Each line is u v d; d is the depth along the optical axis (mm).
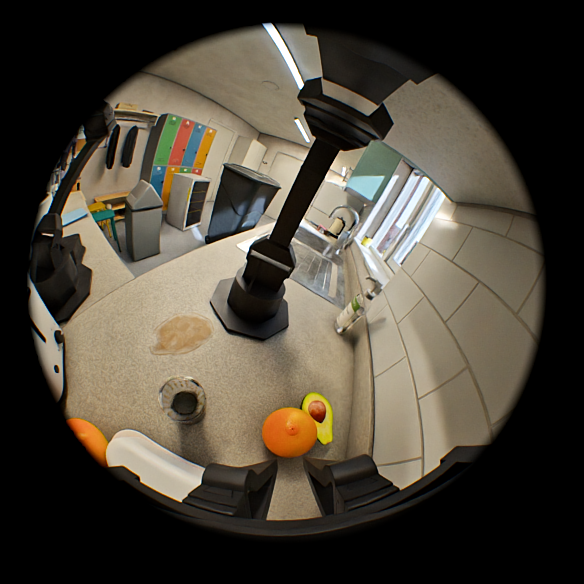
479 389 71
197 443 134
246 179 1488
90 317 155
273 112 1882
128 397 125
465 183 151
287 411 185
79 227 235
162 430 122
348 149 171
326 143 174
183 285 352
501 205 87
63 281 105
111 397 104
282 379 288
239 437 170
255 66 615
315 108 107
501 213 91
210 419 175
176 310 294
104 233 1234
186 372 215
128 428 90
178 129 1372
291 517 64
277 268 330
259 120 2485
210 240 2125
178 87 847
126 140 902
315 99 79
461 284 182
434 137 120
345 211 1734
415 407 153
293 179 4097
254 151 3383
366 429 199
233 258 541
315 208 1829
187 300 328
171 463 73
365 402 256
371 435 183
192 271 403
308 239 1407
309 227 1522
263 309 341
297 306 492
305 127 2179
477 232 158
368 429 195
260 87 1078
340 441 209
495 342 78
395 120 151
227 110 2066
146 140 1238
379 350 340
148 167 1491
